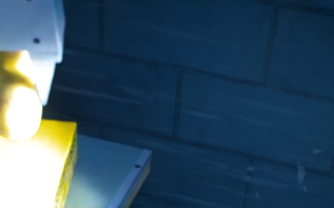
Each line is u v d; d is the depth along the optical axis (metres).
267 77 1.629
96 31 1.685
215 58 1.638
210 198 1.883
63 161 1.001
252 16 1.553
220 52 1.625
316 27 1.527
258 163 1.775
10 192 0.938
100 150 1.142
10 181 0.957
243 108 1.695
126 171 1.103
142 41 1.666
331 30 1.521
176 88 1.715
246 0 1.536
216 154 1.795
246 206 1.865
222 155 1.791
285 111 1.667
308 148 1.709
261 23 1.557
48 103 1.850
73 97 1.817
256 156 1.764
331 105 1.625
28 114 0.683
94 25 1.677
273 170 1.774
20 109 0.675
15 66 0.684
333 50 1.546
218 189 1.858
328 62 1.566
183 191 1.895
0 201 0.939
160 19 1.620
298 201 1.808
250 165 1.785
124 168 1.109
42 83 0.665
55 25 0.583
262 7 1.535
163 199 1.931
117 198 1.048
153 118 1.785
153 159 1.861
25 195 0.936
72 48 1.731
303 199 1.800
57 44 0.602
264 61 1.608
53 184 0.958
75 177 1.082
